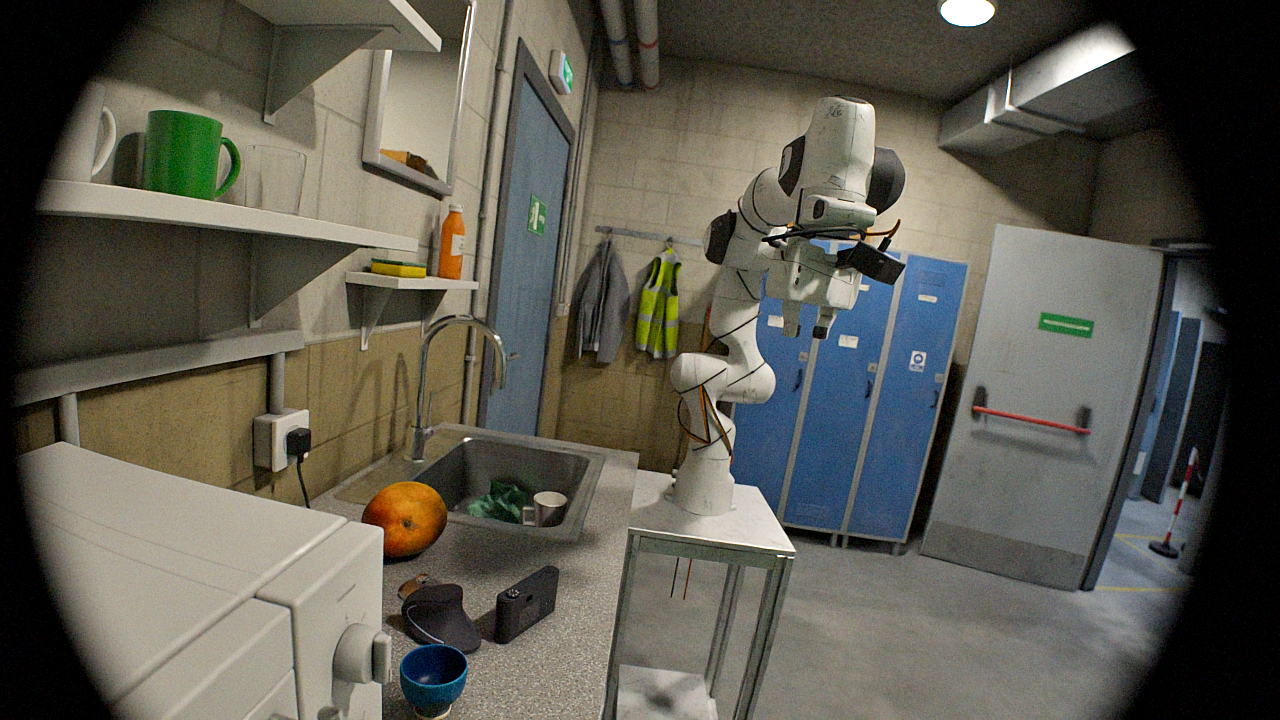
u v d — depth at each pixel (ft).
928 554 10.435
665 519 4.055
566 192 9.074
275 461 2.584
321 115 2.695
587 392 11.959
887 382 9.758
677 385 4.177
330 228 1.886
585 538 3.248
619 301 11.477
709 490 4.228
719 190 11.027
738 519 4.248
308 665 1.013
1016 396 9.517
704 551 3.848
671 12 8.786
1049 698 6.203
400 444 4.351
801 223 2.248
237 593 0.937
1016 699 6.206
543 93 6.742
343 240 1.981
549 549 3.054
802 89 10.553
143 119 1.658
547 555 2.984
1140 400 8.757
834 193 2.146
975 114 9.025
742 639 7.136
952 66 8.739
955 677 6.653
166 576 0.928
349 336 3.368
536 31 6.095
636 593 7.934
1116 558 11.159
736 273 3.928
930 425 9.815
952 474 10.125
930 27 7.656
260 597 0.961
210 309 2.188
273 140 2.381
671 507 4.299
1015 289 9.351
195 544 1.056
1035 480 9.486
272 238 2.399
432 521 2.675
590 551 3.099
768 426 10.078
